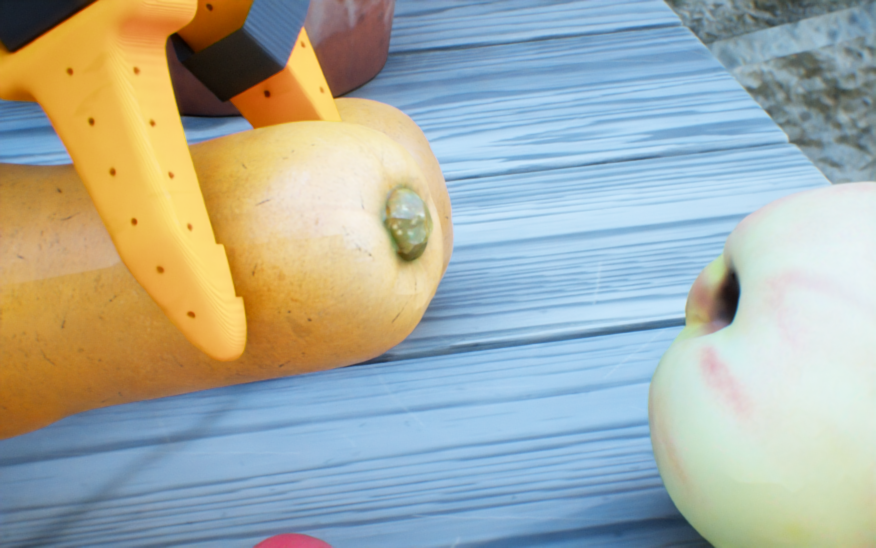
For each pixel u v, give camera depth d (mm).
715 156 763
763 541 513
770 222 524
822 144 1046
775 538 511
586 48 854
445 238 645
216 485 593
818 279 506
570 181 750
